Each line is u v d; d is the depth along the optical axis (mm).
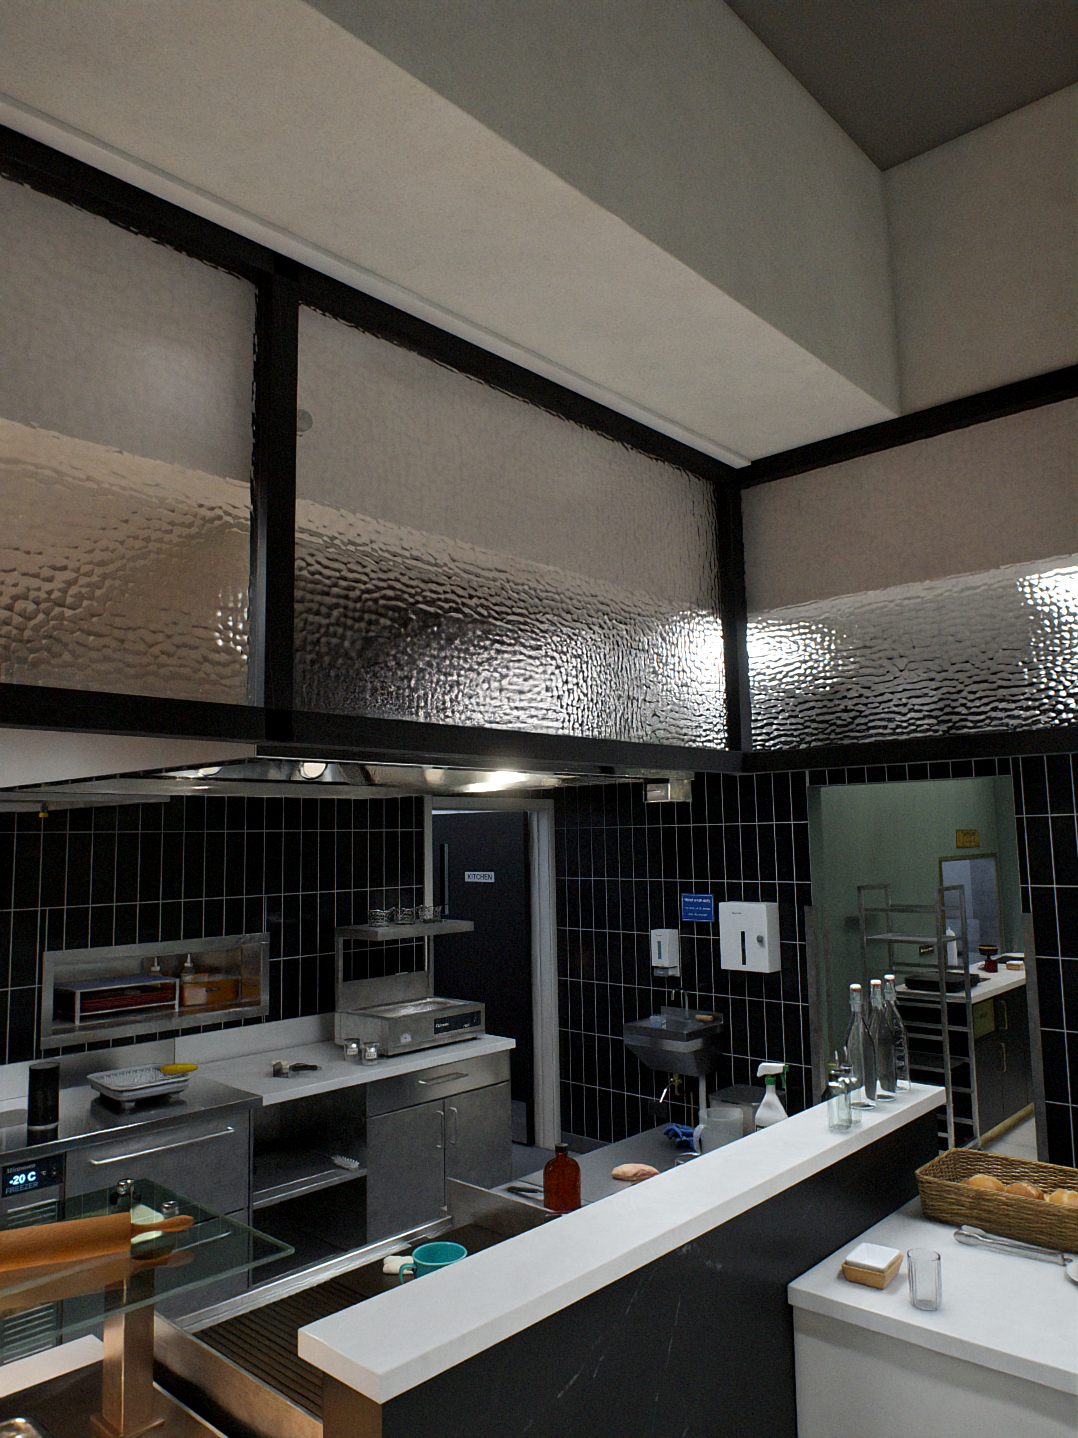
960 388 1952
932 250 2011
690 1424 1858
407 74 1090
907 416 2011
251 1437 1616
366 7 1053
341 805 5109
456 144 1204
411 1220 4323
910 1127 2661
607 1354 1710
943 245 1996
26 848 3972
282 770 3012
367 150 1211
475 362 1676
